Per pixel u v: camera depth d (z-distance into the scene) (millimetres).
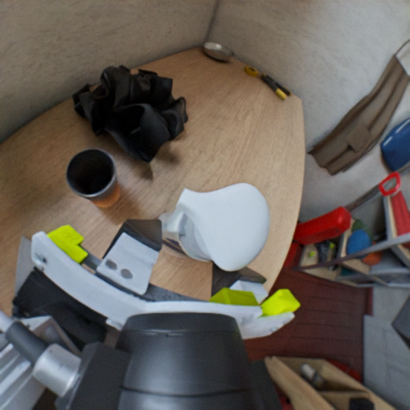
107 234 163
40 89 248
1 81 156
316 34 397
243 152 301
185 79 449
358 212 459
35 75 222
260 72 665
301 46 474
